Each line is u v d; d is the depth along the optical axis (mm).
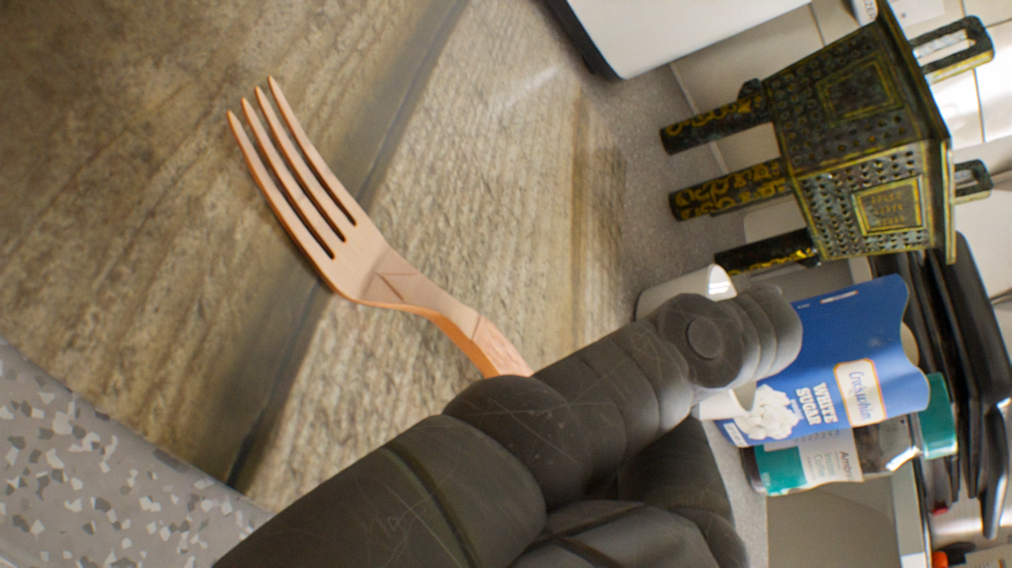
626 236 385
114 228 119
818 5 558
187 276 132
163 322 125
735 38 603
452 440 75
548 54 347
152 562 110
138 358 118
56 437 101
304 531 62
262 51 167
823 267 806
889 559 1087
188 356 128
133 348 117
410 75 227
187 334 129
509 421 79
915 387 380
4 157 100
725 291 393
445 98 243
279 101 158
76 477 102
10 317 96
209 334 134
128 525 109
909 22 519
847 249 513
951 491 667
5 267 97
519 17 326
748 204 582
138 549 109
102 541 103
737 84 641
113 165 122
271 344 148
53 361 102
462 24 270
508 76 296
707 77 641
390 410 177
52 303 104
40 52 110
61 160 111
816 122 433
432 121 231
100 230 117
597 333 307
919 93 376
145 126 131
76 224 112
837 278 783
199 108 145
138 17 133
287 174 160
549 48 350
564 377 87
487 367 188
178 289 130
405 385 184
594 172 358
